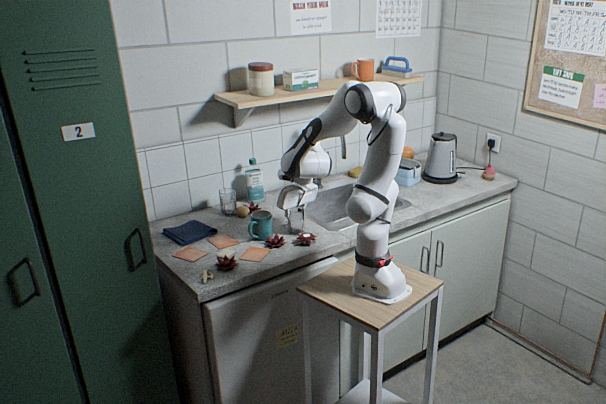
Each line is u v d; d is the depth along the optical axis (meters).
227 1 2.155
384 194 1.802
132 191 1.699
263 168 2.525
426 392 2.296
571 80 2.488
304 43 2.449
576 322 2.856
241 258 2.017
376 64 2.765
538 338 3.075
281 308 2.061
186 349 2.066
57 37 1.426
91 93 1.526
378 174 1.773
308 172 1.978
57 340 1.708
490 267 3.026
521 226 2.943
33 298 1.616
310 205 2.590
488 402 2.716
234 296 1.910
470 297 2.997
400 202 2.553
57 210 1.575
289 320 2.111
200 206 2.380
